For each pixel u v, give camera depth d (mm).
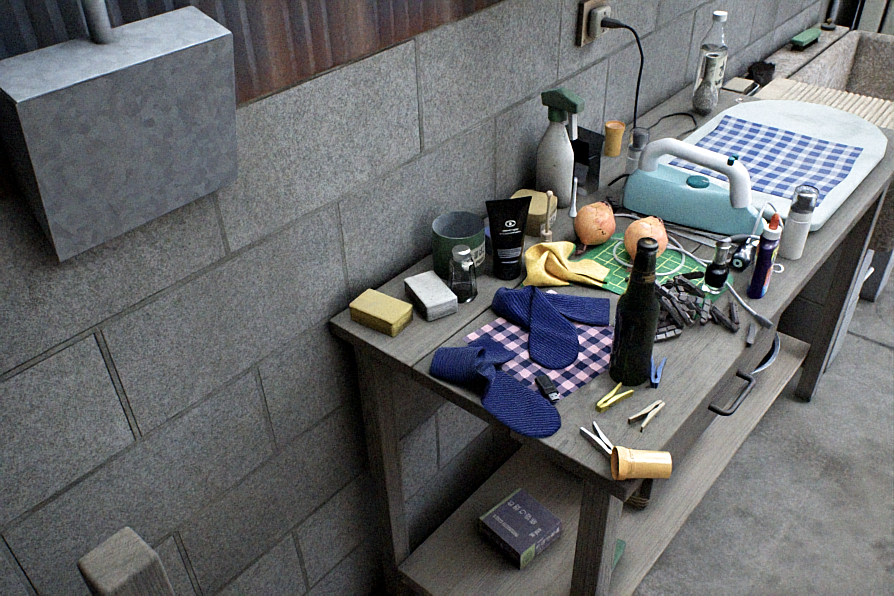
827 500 1931
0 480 930
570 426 1067
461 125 1356
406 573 1621
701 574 1776
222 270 1069
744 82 2146
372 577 1735
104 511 1071
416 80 1224
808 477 1990
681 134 1783
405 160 1277
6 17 750
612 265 1370
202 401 1134
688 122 1845
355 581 1683
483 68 1343
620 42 1674
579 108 1399
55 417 955
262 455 1284
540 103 1523
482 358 1159
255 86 995
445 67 1265
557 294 1293
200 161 922
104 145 804
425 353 1201
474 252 1320
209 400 1144
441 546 1672
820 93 2118
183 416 1116
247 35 957
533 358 1173
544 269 1341
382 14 1125
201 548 1255
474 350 1141
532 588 1584
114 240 925
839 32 2556
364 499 1582
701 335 1214
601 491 1046
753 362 1332
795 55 2400
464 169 1413
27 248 847
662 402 1083
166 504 1157
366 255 1293
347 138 1156
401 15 1151
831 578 1758
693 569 1788
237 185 1033
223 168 958
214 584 1316
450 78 1285
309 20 1033
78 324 931
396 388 1516
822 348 2094
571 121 1425
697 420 1180
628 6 1641
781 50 2439
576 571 1182
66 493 1011
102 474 1044
